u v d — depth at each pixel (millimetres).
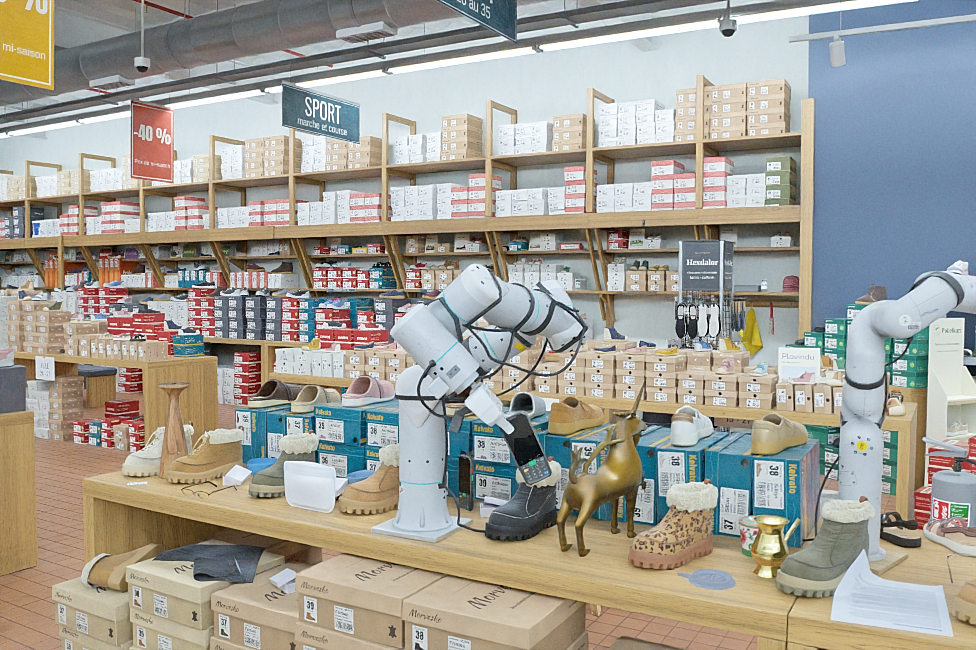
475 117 8753
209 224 10352
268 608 2119
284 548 2993
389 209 9294
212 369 7441
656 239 7834
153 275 11287
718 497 2139
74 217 11829
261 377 9734
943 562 1912
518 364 5088
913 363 5564
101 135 12285
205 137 11177
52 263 12426
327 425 2760
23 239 12323
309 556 3114
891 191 6488
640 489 2238
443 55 7226
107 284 11218
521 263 8635
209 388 7415
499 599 1878
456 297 1816
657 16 8043
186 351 7347
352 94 9914
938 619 1576
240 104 10835
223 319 10060
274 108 10540
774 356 7603
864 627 1545
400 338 1785
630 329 8285
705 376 4528
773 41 7514
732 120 7279
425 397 2106
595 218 7789
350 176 9703
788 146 7428
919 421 5621
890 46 6452
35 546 4156
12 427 4043
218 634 2214
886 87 6478
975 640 1478
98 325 7845
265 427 2895
